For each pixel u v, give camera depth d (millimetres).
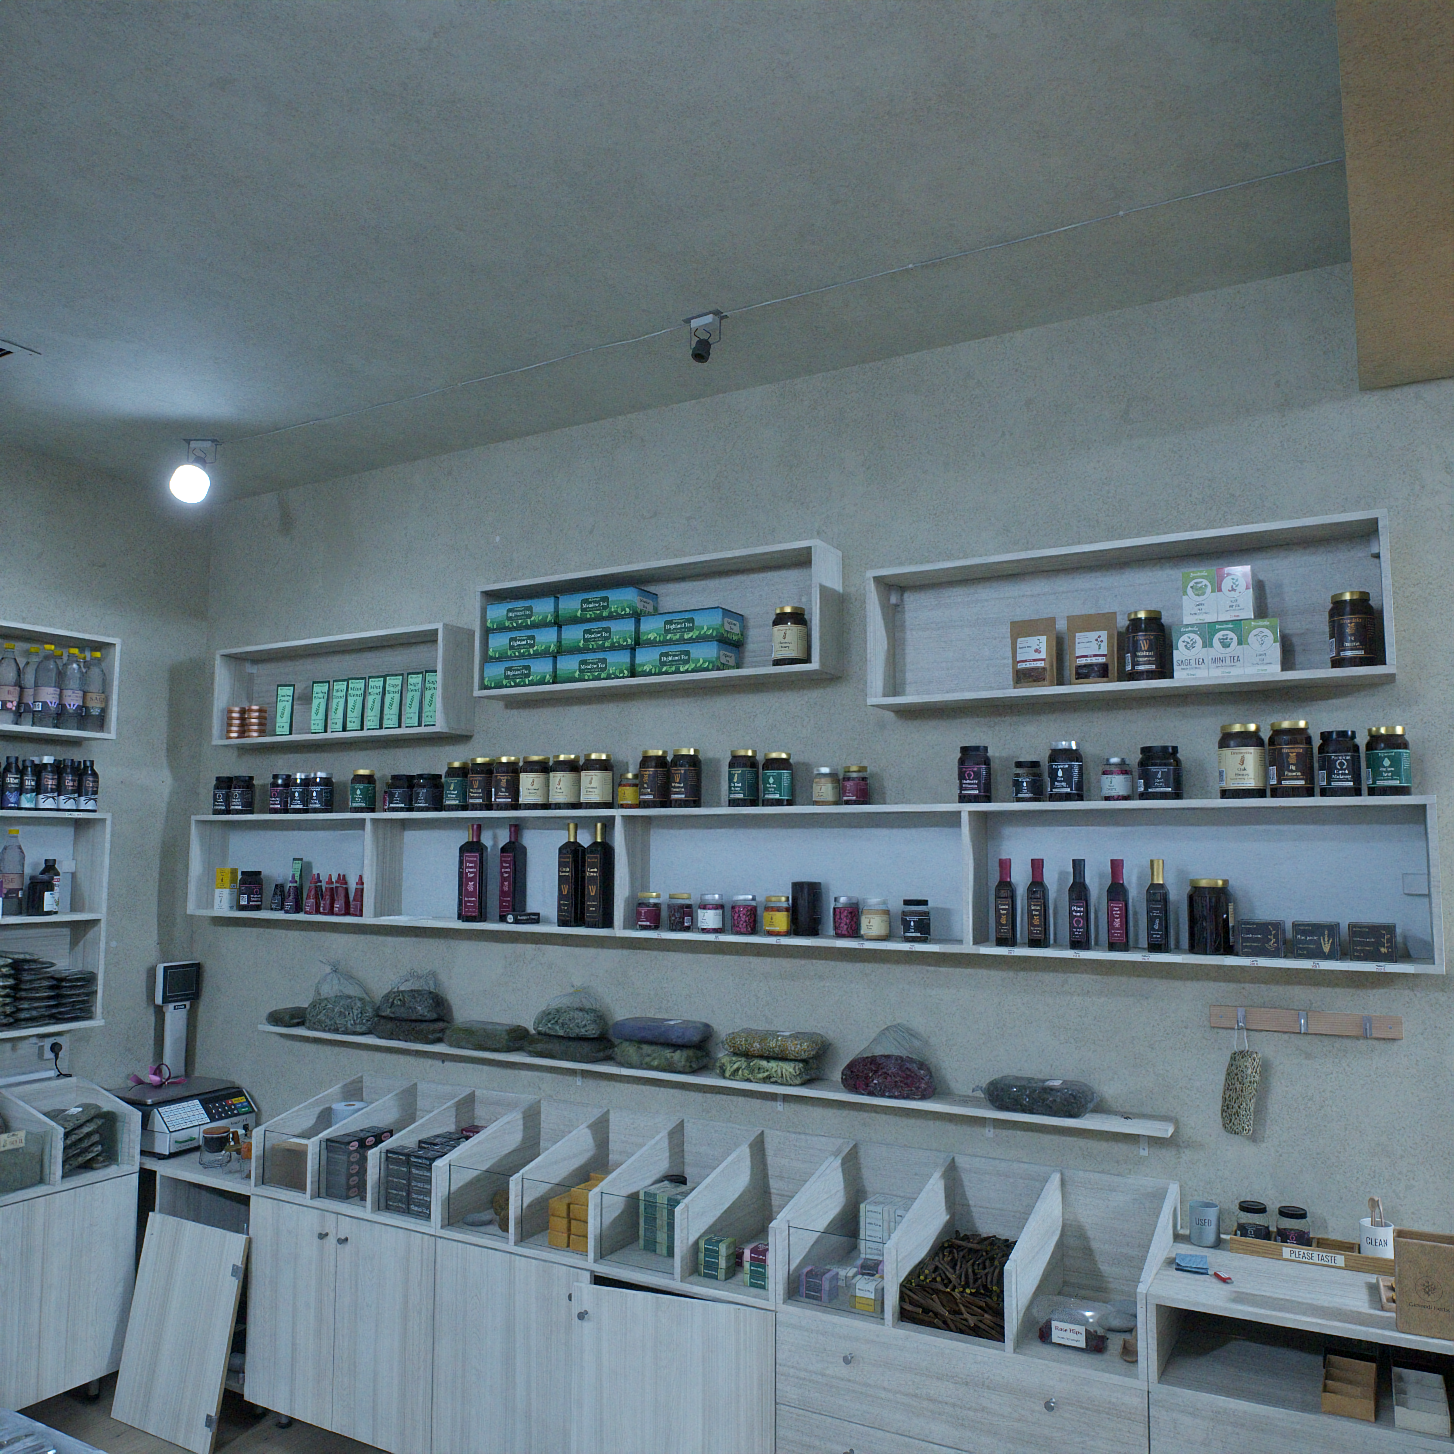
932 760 3119
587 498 3772
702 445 3570
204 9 1900
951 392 3185
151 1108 3939
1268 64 2030
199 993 4497
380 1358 3286
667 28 1951
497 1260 3113
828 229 2596
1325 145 2265
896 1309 2594
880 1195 3039
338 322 3062
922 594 3166
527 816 3590
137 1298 3708
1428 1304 2098
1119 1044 2822
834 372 3368
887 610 3155
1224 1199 2677
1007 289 2874
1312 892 2637
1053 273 2791
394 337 3154
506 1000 3755
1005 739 3027
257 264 2752
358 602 4251
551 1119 3600
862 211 2521
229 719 4321
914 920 2947
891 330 3108
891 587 3173
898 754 3169
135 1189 3816
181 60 2025
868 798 3200
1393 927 2426
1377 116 1667
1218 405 2838
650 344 3200
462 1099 3706
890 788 3171
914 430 3229
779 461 3432
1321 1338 2497
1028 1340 2498
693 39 1978
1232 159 2317
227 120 2197
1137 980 2814
